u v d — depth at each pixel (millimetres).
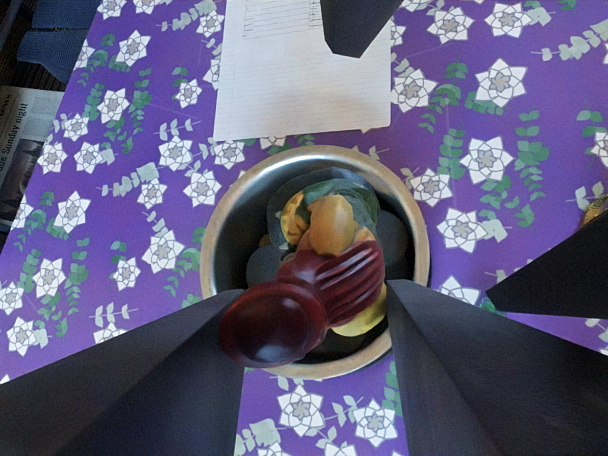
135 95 631
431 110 511
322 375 379
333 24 116
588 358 57
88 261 585
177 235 560
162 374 68
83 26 988
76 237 600
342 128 534
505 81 496
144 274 559
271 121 562
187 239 554
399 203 404
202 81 606
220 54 608
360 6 115
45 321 581
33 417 51
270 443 471
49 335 574
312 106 552
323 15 120
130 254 571
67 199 619
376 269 117
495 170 476
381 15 121
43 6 1034
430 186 490
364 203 171
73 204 614
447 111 505
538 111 479
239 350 99
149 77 632
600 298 67
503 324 74
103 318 559
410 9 548
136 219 581
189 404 78
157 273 554
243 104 579
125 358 71
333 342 434
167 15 650
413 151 505
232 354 100
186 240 555
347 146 528
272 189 473
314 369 382
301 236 132
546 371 53
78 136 641
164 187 581
